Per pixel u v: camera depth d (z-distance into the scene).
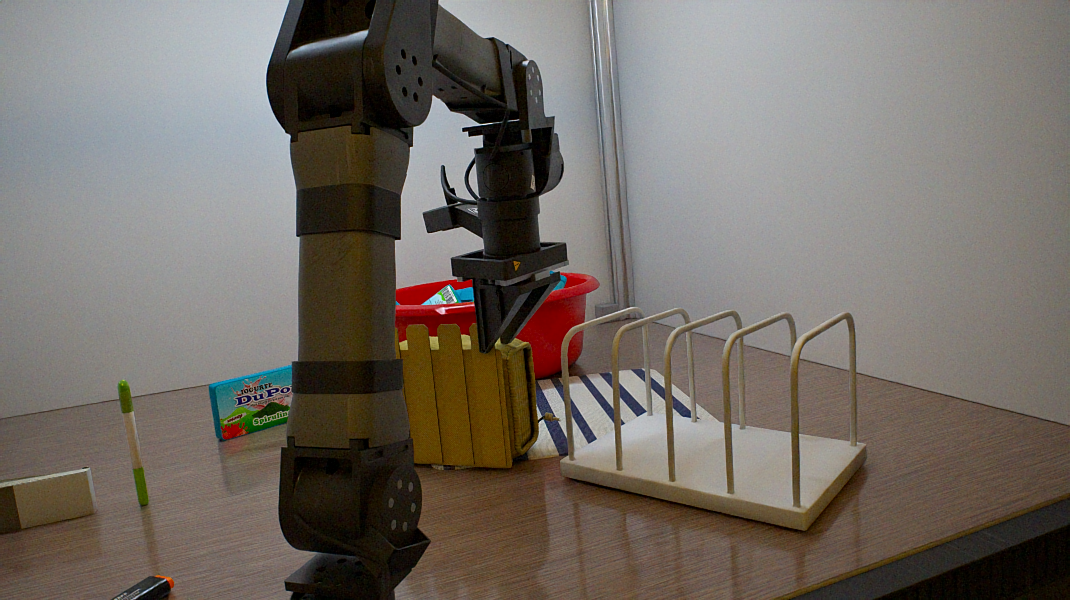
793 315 1.133
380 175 0.448
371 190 0.441
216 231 1.312
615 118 1.539
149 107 1.254
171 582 0.586
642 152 1.483
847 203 1.002
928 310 0.904
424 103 0.475
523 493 0.722
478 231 0.737
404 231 1.437
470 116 0.686
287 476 0.434
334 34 0.494
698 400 0.970
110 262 1.254
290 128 0.451
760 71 1.127
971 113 0.816
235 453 0.925
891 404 0.882
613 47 1.521
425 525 0.670
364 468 0.421
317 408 0.432
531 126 0.677
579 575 0.559
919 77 0.871
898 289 0.942
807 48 1.031
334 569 0.445
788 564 0.546
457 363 0.778
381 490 0.423
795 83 1.062
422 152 1.435
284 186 1.347
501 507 0.694
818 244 1.063
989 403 0.843
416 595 0.551
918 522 0.590
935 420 0.814
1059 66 0.722
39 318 1.223
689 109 1.314
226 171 1.309
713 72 1.235
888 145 0.926
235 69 1.298
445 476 0.785
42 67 1.191
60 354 1.239
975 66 0.804
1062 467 0.664
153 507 0.771
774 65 1.097
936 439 0.759
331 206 0.440
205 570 0.621
